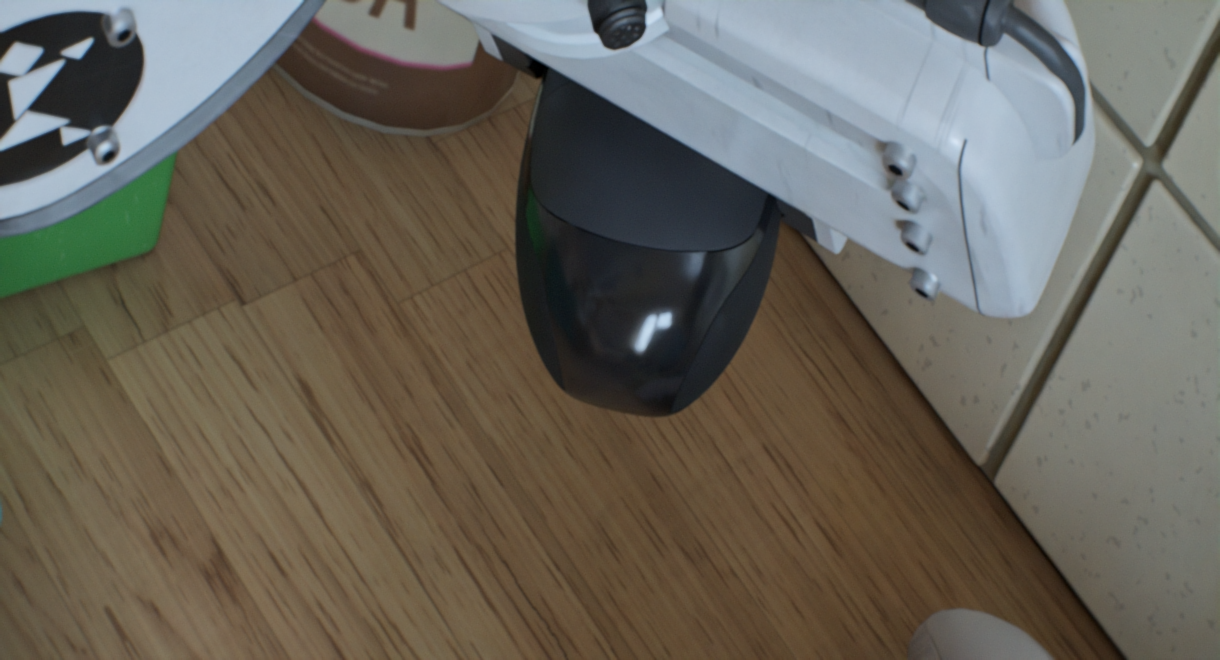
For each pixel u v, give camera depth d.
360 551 0.602
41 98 0.309
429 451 0.629
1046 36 0.405
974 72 0.420
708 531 0.647
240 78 0.327
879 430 0.692
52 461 0.585
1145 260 0.632
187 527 0.588
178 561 0.581
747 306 0.526
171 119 0.327
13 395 0.592
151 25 0.308
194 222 0.645
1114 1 0.619
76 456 0.588
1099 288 0.645
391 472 0.620
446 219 0.679
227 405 0.614
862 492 0.676
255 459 0.607
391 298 0.654
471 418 0.640
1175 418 0.637
